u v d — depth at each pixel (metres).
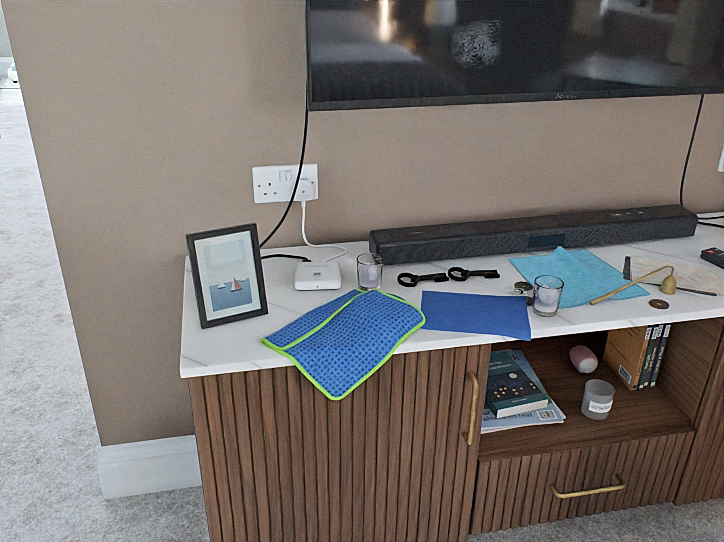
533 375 1.651
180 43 1.338
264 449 1.276
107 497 1.813
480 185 1.623
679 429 1.503
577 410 1.554
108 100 1.360
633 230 1.570
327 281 1.375
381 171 1.553
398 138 1.524
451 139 1.552
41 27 1.275
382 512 1.416
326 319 1.269
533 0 1.322
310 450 1.295
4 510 1.777
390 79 1.337
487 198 1.643
